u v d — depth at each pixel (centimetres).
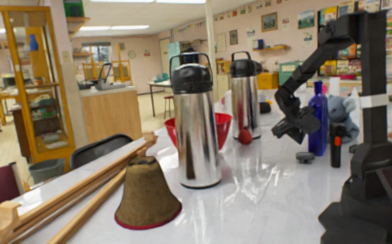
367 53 54.1
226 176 94.4
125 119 326.4
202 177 85.2
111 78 1008.8
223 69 755.7
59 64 284.1
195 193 84.4
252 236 61.6
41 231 71.6
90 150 135.2
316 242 57.9
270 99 246.1
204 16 795.9
